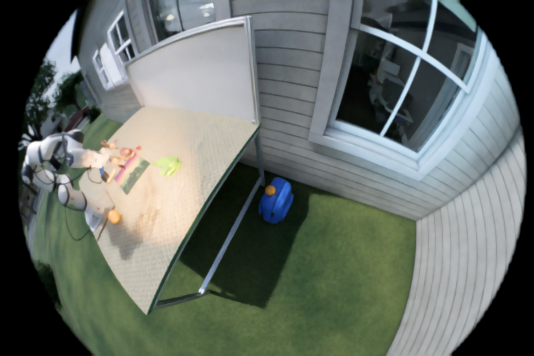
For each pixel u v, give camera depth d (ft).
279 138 4.145
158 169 2.529
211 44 1.947
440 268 1.962
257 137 3.397
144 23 1.770
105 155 1.444
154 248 1.671
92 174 2.539
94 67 3.660
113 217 1.677
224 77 2.511
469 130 1.143
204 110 3.528
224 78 2.531
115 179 2.400
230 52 2.021
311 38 1.814
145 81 3.259
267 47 2.212
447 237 2.235
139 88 3.656
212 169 2.488
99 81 5.051
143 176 2.439
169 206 2.084
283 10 1.514
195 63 2.380
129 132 3.488
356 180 4.156
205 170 2.480
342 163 3.886
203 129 3.149
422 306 1.741
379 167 3.366
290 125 3.620
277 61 2.402
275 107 3.350
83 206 1.346
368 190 4.252
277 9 1.521
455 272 1.280
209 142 2.884
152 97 3.849
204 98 3.168
